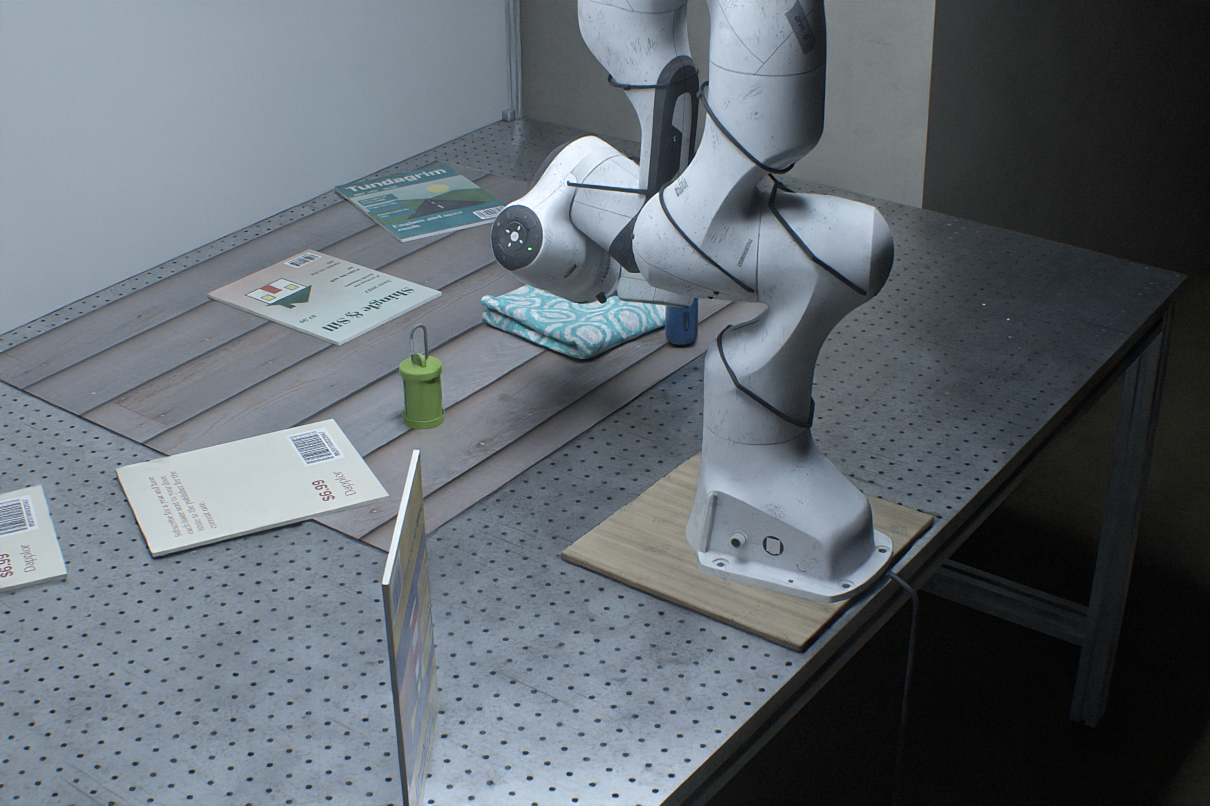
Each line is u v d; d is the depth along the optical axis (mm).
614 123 3229
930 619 3123
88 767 1467
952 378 2139
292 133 2657
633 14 1634
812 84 1517
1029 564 3283
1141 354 2480
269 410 2073
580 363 2180
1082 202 3588
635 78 1673
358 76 2745
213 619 1677
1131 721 2832
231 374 2163
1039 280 2418
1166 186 4102
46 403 2102
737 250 1590
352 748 1496
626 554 1763
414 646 1387
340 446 1978
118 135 2365
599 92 3221
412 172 2820
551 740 1506
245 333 2273
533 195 1803
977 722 2845
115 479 1934
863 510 1720
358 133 2785
